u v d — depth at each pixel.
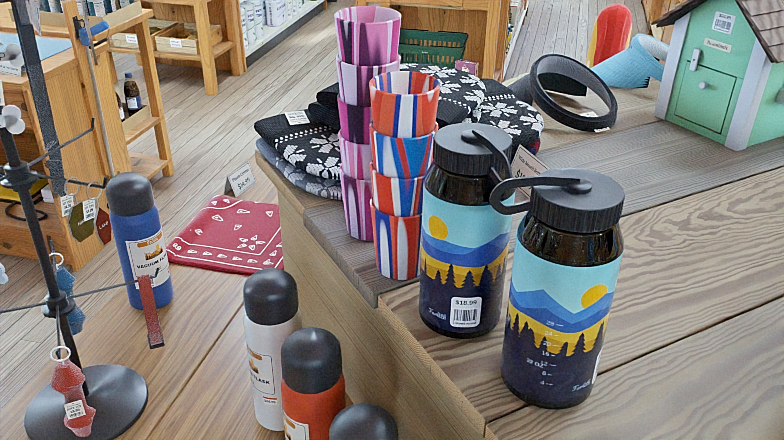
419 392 0.820
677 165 1.084
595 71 1.410
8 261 2.878
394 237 0.777
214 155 3.756
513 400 0.654
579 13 6.384
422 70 1.125
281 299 0.899
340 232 0.904
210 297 1.282
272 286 0.898
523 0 5.772
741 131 1.113
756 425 0.633
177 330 1.201
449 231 0.659
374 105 0.713
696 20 1.139
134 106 3.292
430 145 0.730
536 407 0.646
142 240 1.171
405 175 0.737
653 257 0.865
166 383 1.093
